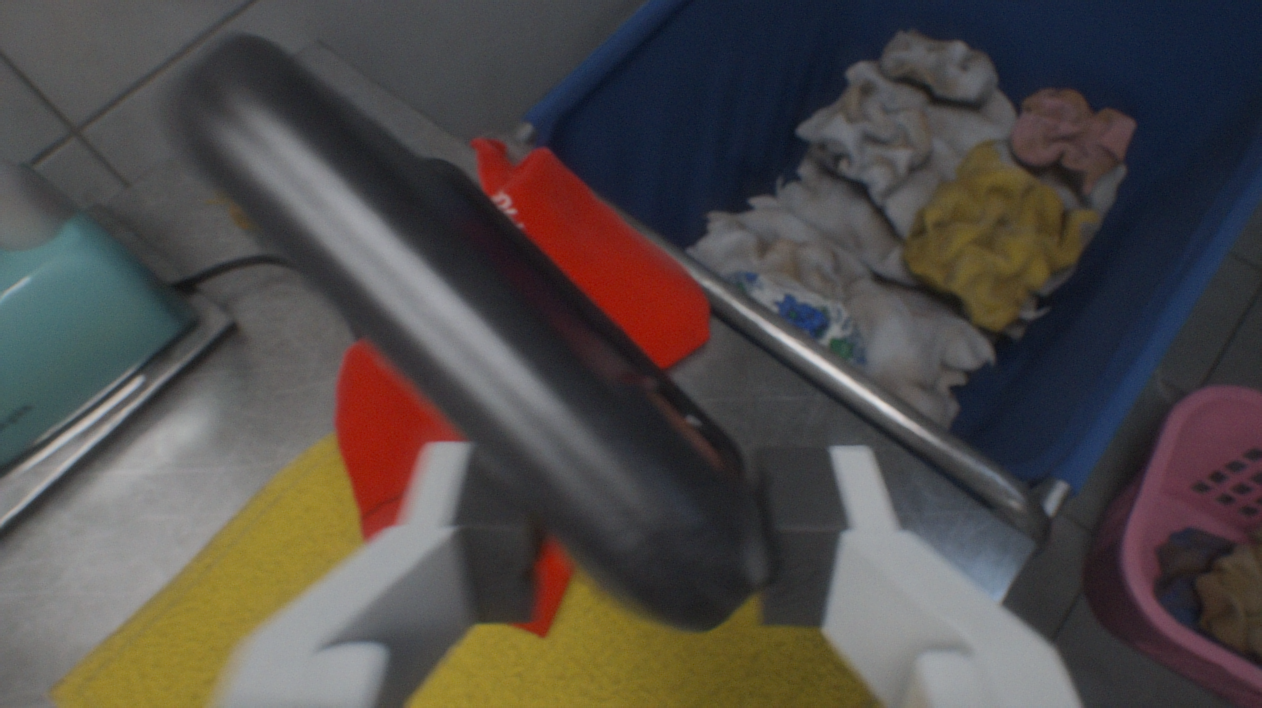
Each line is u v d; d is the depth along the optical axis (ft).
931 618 0.285
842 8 3.569
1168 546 4.059
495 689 1.333
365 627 0.287
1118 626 3.797
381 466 1.418
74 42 1.510
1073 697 0.256
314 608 0.283
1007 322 2.989
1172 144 3.297
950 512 1.446
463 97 2.482
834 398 1.949
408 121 1.817
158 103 1.710
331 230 0.267
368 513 1.394
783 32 3.207
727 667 1.340
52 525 1.463
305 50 1.906
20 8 1.409
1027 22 3.342
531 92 2.749
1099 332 2.420
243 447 1.516
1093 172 3.211
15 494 1.436
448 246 0.271
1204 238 2.014
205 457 1.509
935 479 1.470
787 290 2.848
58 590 1.417
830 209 3.574
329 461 1.490
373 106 1.836
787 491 0.336
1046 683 0.260
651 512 0.264
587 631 1.367
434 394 0.269
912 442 1.699
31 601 1.410
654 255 1.643
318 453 1.497
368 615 0.287
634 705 1.320
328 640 0.272
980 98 3.409
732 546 0.272
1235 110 2.943
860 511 0.326
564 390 0.266
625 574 0.266
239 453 1.511
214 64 0.275
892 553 0.308
